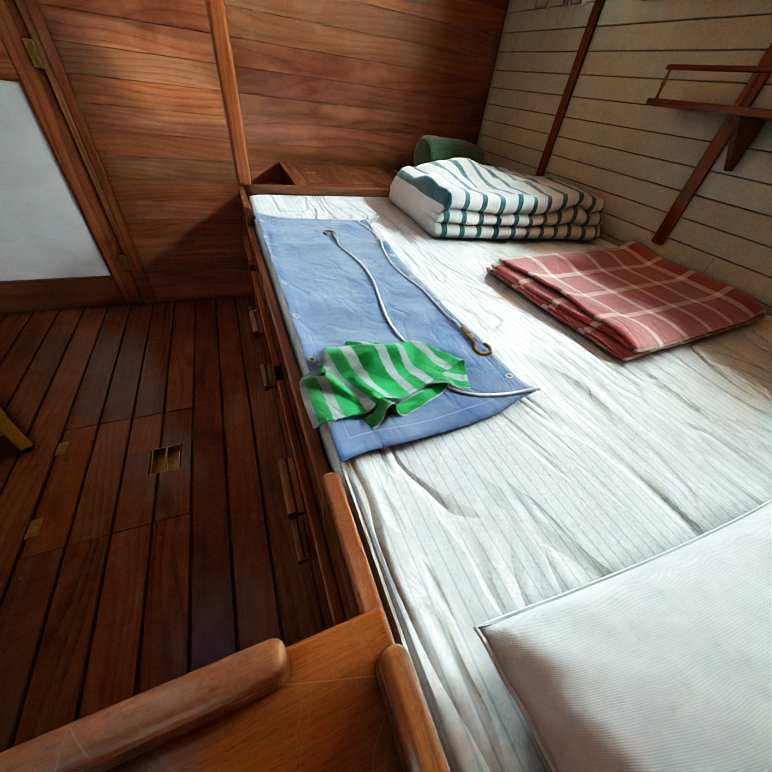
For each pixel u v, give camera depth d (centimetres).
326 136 173.1
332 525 38.3
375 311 74.3
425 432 49.5
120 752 12.3
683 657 23.6
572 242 133.6
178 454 126.7
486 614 34.3
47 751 11.8
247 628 87.5
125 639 83.1
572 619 26.3
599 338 72.5
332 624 45.9
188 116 149.2
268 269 96.3
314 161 178.2
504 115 180.8
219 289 202.6
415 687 14.3
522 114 170.2
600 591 28.6
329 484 39.5
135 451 121.9
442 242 114.5
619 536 41.6
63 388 139.8
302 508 60.3
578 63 139.1
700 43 105.2
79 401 135.7
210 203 173.0
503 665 26.0
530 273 87.7
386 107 174.7
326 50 152.1
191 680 13.6
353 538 35.2
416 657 30.9
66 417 129.4
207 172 164.4
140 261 177.3
